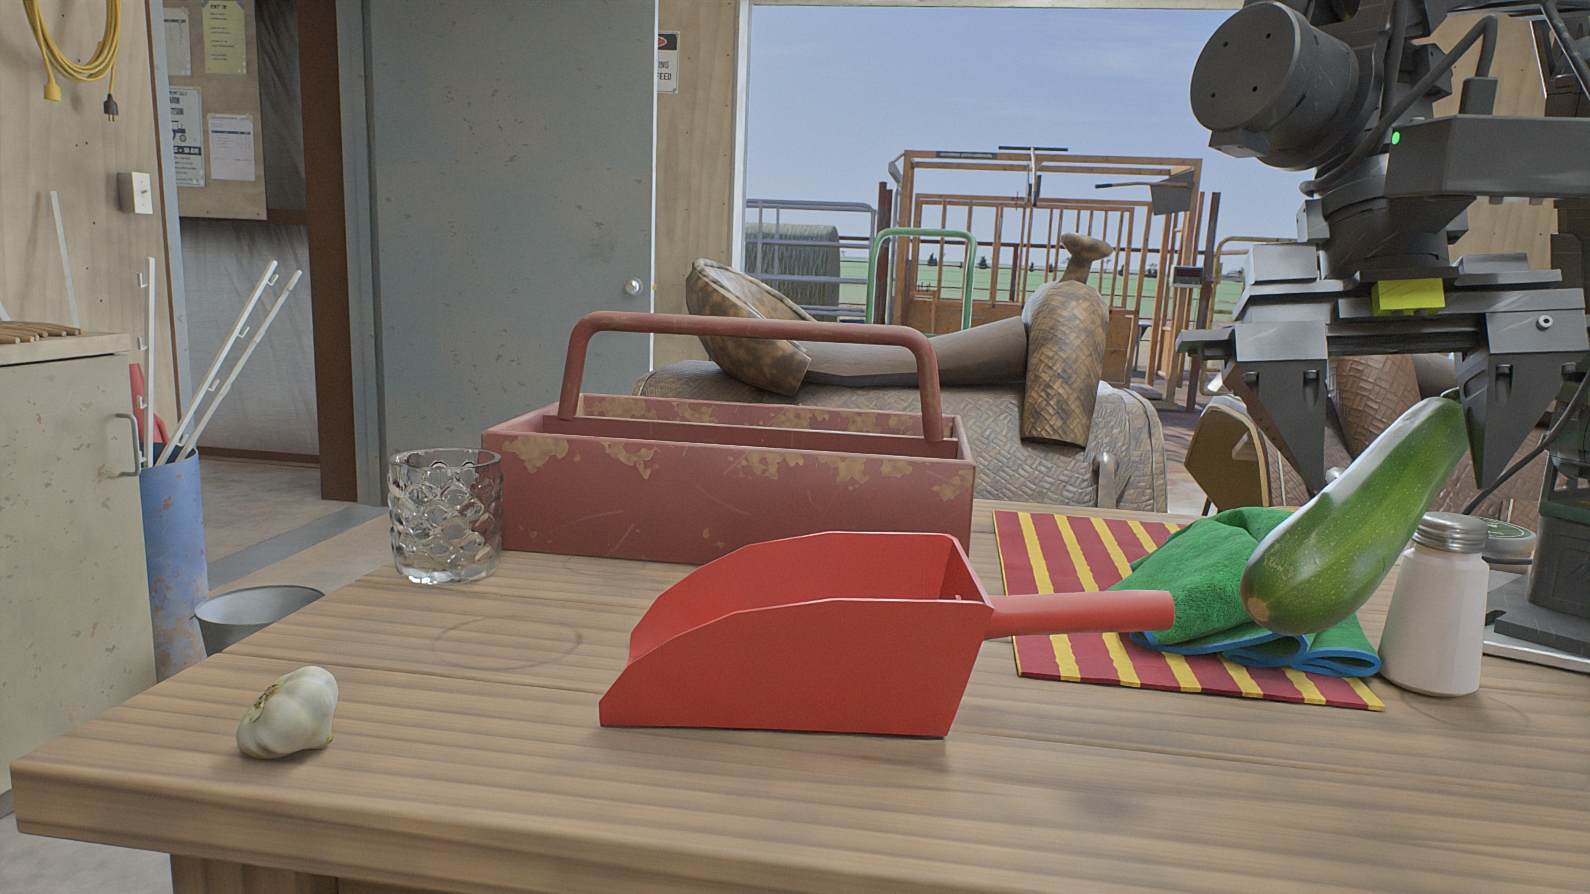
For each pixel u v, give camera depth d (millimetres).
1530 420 491
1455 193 431
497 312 4022
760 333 906
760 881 433
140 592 2138
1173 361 8396
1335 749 555
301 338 4907
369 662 613
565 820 453
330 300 4206
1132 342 8574
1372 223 508
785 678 526
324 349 4252
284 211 4586
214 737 514
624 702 533
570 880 447
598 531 834
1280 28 477
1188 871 435
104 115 2707
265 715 476
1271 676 642
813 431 921
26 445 1846
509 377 4068
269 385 4989
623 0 3739
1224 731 571
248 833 468
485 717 548
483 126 3887
